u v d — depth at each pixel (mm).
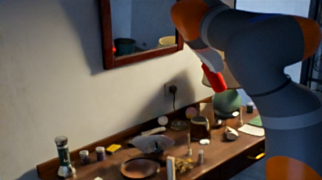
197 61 1940
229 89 1746
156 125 1819
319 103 848
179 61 1845
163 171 1426
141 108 1755
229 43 822
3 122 1320
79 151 1542
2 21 1225
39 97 1383
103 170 1452
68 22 1379
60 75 1415
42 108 1404
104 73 1551
